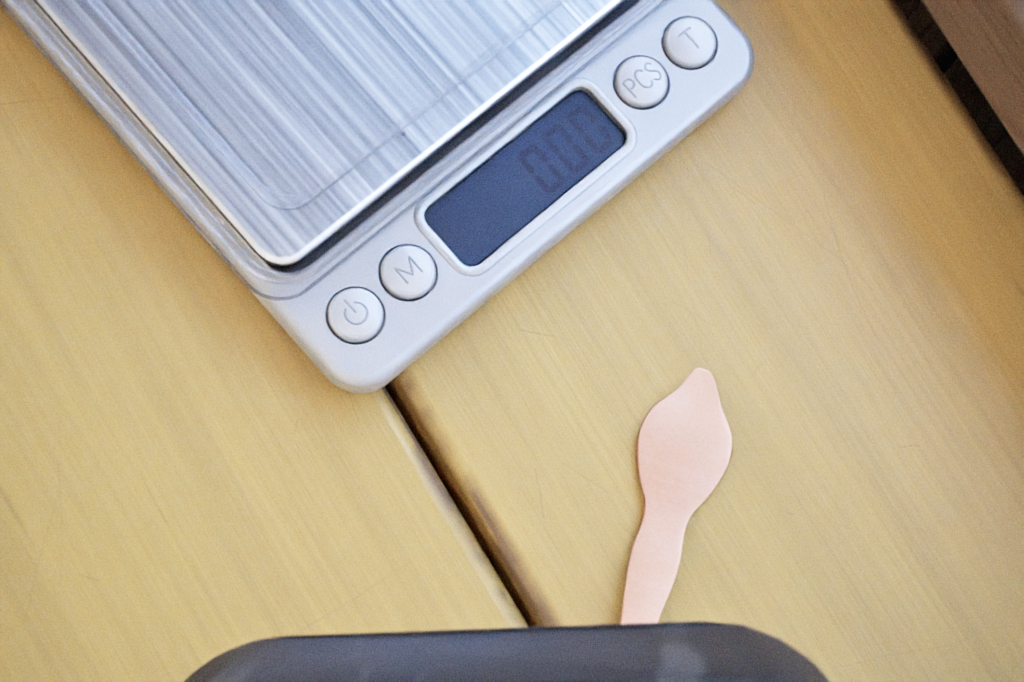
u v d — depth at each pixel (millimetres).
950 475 476
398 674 144
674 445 469
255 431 461
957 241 488
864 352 480
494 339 472
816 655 464
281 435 462
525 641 157
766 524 469
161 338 464
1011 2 450
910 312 483
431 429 467
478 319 472
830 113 492
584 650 152
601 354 473
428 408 467
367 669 146
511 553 462
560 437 468
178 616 451
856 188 489
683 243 481
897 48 497
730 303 479
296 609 454
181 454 458
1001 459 478
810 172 488
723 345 477
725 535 467
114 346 462
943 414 479
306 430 463
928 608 469
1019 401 482
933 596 470
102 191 469
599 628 162
